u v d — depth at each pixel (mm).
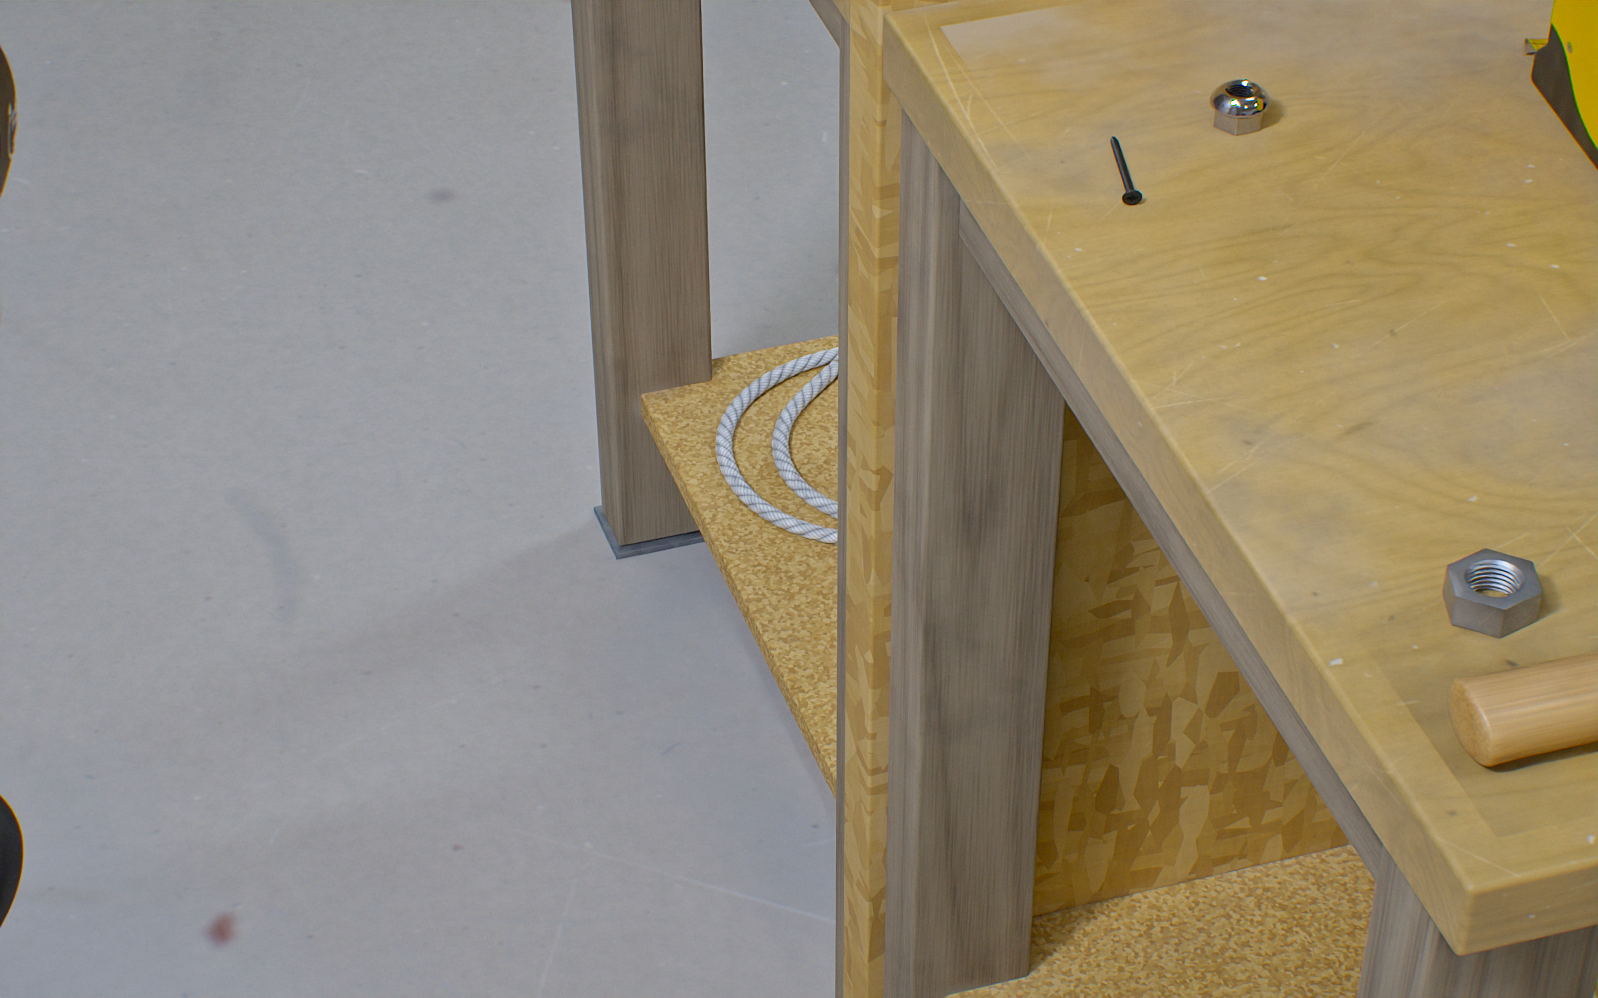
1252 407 1438
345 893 2386
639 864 2403
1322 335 1471
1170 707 2062
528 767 2471
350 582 2610
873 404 1825
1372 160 1561
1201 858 2171
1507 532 1382
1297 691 1355
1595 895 1269
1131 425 1460
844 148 1799
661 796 2449
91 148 3009
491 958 2343
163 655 2555
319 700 2521
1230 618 1470
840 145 1804
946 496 1820
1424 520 1387
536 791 2454
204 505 2674
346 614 2585
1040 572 1881
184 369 2792
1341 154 1564
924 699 1925
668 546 2632
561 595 2599
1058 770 2073
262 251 2903
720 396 2524
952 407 1777
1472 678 1286
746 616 2376
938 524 1833
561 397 2764
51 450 2722
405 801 2448
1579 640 1337
